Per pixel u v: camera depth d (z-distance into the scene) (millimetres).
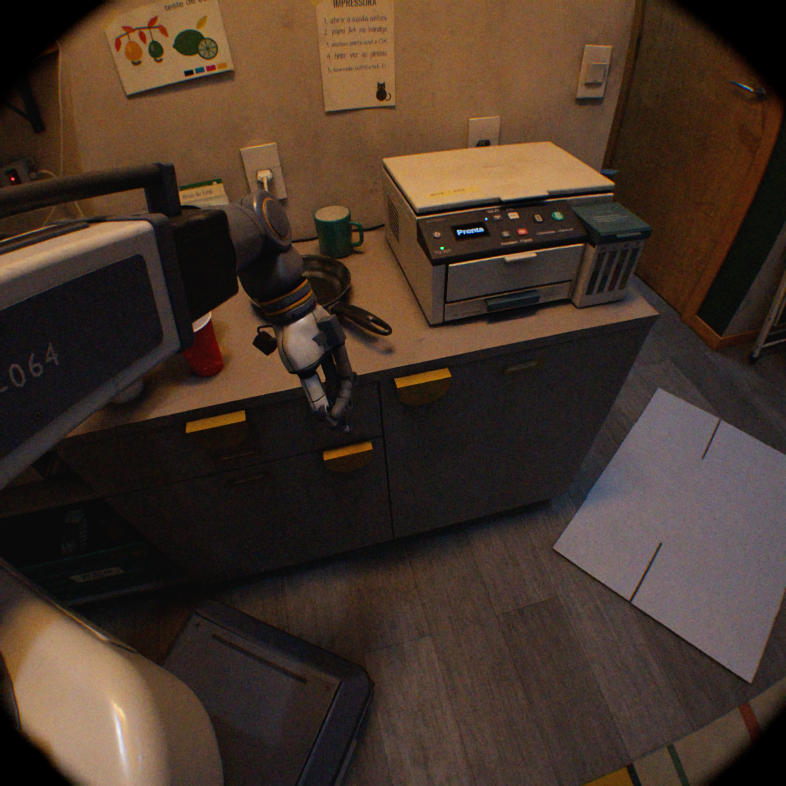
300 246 1015
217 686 859
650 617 1140
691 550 1251
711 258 1723
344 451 848
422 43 784
